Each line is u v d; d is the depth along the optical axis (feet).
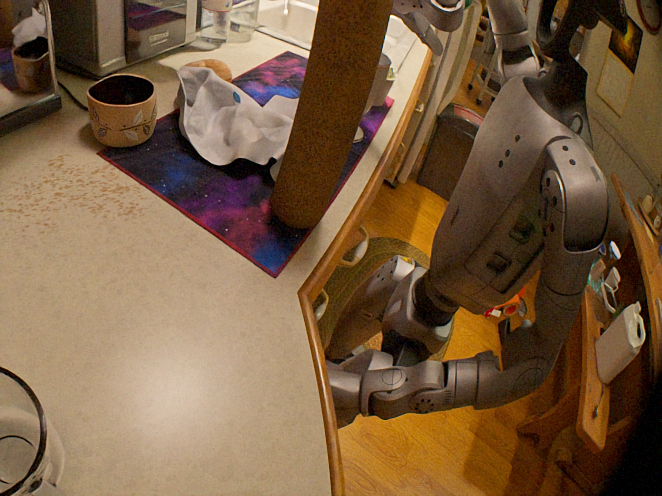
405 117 1.757
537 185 0.603
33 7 1.458
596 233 0.323
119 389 0.880
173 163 1.517
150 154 1.568
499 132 0.812
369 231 4.849
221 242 1.210
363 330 2.090
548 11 0.513
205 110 1.660
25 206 1.390
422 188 5.408
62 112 1.863
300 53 2.384
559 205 0.446
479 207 0.894
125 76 1.671
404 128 1.712
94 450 0.765
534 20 6.553
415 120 4.614
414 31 1.231
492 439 2.017
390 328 1.482
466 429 2.313
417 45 2.798
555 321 0.452
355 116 0.899
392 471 2.361
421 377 0.918
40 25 1.525
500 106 0.851
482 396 0.670
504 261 0.794
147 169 1.498
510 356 0.641
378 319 1.954
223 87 1.630
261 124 1.379
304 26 3.447
